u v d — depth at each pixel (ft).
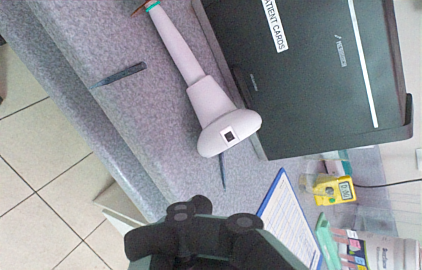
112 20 0.787
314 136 1.126
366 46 0.865
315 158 1.986
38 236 2.940
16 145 2.852
